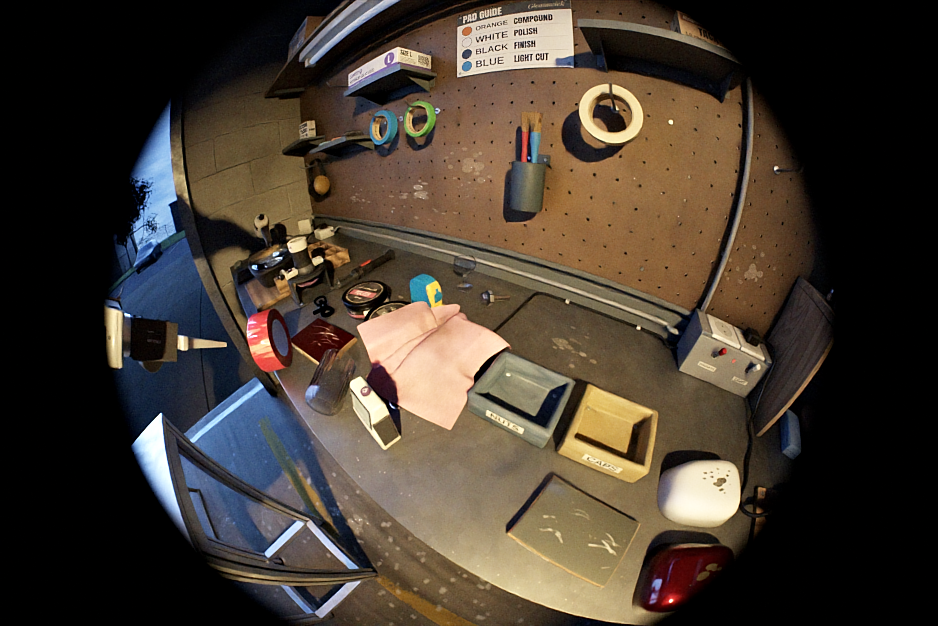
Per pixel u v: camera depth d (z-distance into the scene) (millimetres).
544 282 626
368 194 868
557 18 248
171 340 165
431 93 515
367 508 841
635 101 247
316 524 644
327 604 334
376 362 449
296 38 381
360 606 417
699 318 375
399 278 727
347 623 317
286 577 190
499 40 343
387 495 253
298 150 973
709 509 144
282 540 515
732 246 303
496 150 523
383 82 466
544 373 381
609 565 149
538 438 302
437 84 490
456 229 716
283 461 946
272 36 433
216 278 871
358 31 408
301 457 994
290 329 522
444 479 278
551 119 413
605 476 264
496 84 423
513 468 291
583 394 340
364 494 898
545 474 280
